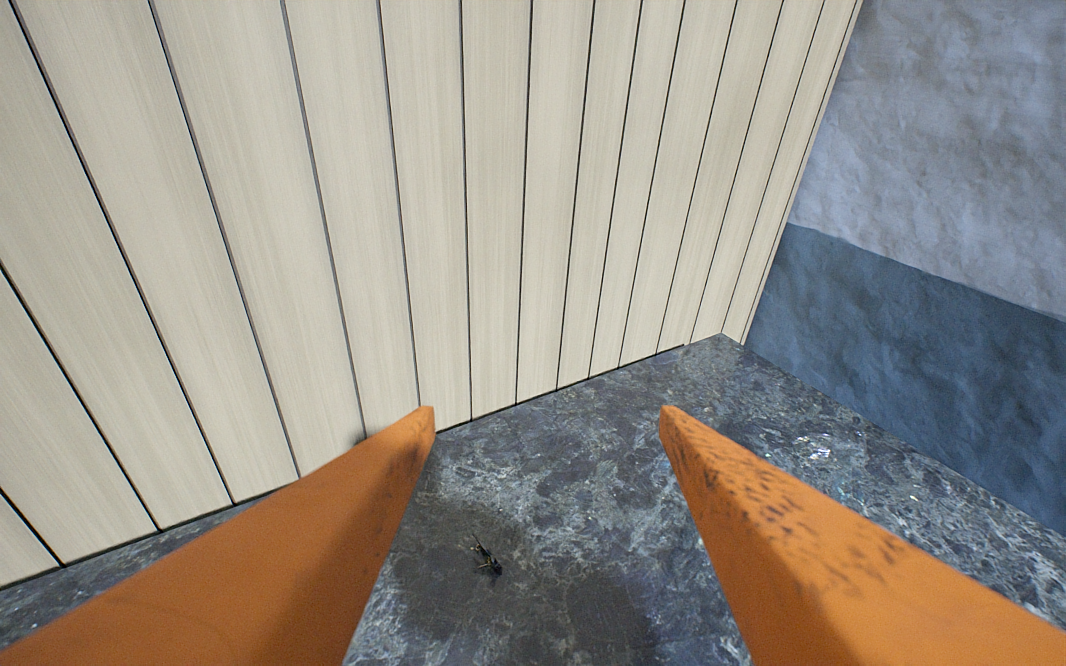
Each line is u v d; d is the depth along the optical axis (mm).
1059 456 856
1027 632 57
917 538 660
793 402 892
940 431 1006
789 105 981
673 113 843
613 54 730
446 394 900
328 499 89
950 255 919
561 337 986
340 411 800
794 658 66
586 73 729
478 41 625
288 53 533
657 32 749
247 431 733
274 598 64
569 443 774
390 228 689
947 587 65
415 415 137
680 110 847
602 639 529
